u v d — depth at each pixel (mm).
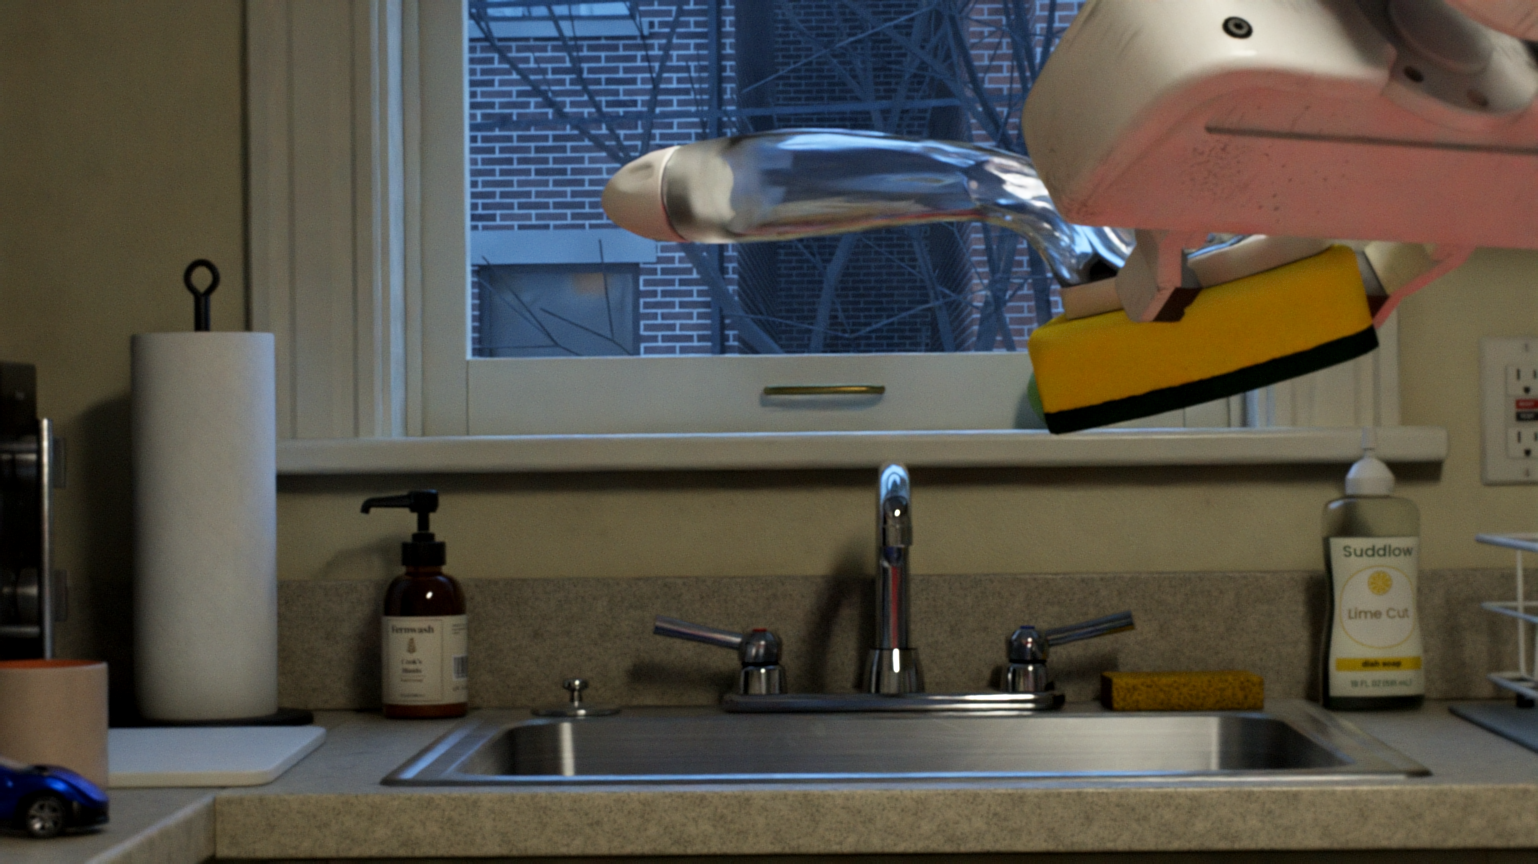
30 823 1770
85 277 2629
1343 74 869
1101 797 1976
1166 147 886
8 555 2425
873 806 1979
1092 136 882
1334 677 2486
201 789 2020
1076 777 2012
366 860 2008
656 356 2722
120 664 2607
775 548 2616
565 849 1983
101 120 2630
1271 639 2586
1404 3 911
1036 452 2566
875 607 2525
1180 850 1976
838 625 2594
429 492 2522
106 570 2628
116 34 2629
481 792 1987
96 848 1731
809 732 2474
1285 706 2512
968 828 1978
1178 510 2609
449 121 2725
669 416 2720
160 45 2629
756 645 2511
